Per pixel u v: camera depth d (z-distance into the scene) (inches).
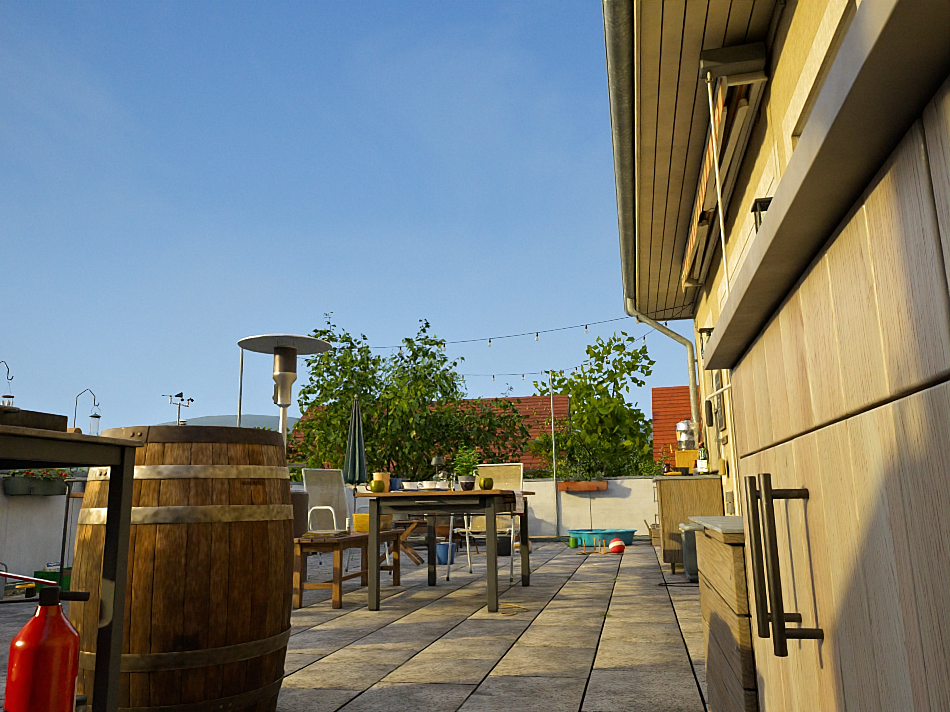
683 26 134.60
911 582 17.25
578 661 119.89
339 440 612.21
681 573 253.98
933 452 15.50
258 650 83.35
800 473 28.20
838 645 24.21
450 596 205.27
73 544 261.05
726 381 224.46
